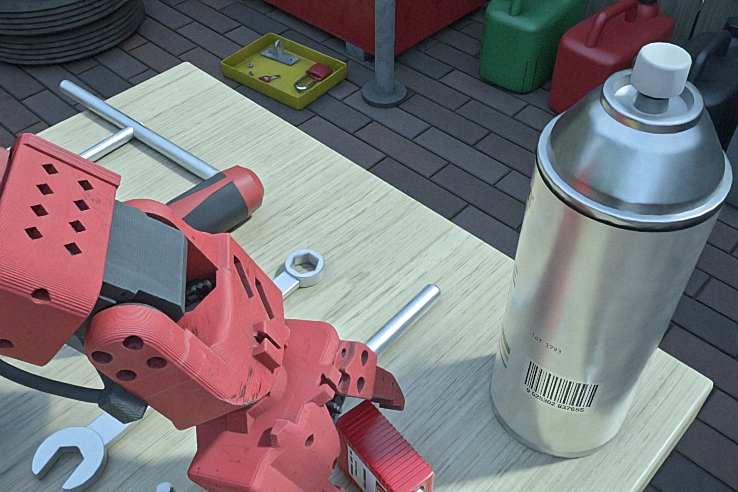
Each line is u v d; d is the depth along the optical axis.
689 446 1.033
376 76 1.594
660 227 0.238
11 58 1.702
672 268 0.255
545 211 0.260
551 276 0.272
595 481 0.338
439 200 1.397
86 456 0.340
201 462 0.249
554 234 0.260
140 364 0.196
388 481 0.298
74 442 0.345
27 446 0.351
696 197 0.237
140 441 0.352
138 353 0.193
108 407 0.205
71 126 0.530
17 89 1.662
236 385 0.218
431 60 1.744
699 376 0.378
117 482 0.338
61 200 0.191
